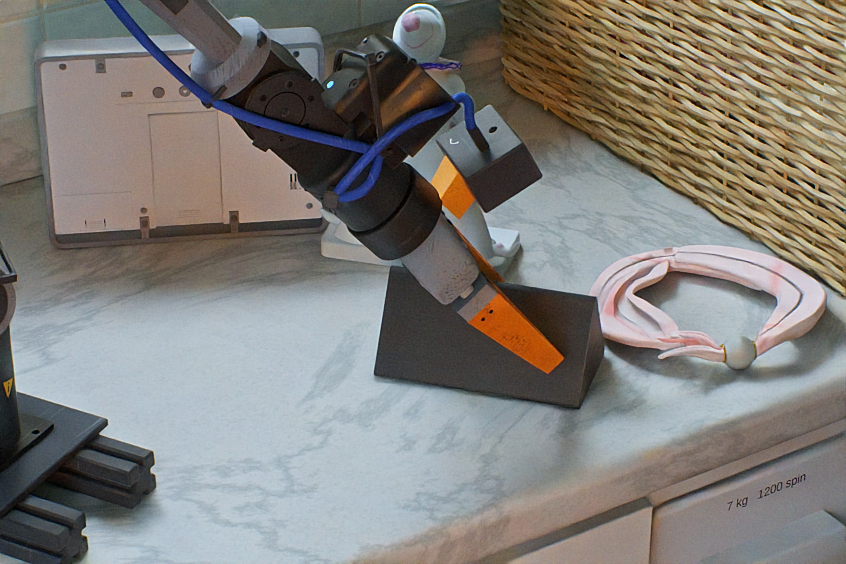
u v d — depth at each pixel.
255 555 1.371
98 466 1.407
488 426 1.499
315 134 1.371
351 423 1.502
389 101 1.400
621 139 1.845
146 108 1.668
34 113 1.798
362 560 1.371
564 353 1.517
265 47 1.348
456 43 2.007
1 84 1.783
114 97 1.661
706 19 1.691
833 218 1.632
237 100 1.356
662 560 1.582
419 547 1.390
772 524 1.634
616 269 1.664
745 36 1.654
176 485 1.437
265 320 1.623
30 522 1.349
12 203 1.786
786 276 1.640
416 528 1.396
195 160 1.696
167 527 1.397
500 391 1.527
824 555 1.642
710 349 1.552
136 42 1.658
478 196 1.437
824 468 1.640
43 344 1.593
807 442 1.618
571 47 1.866
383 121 1.400
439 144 1.475
